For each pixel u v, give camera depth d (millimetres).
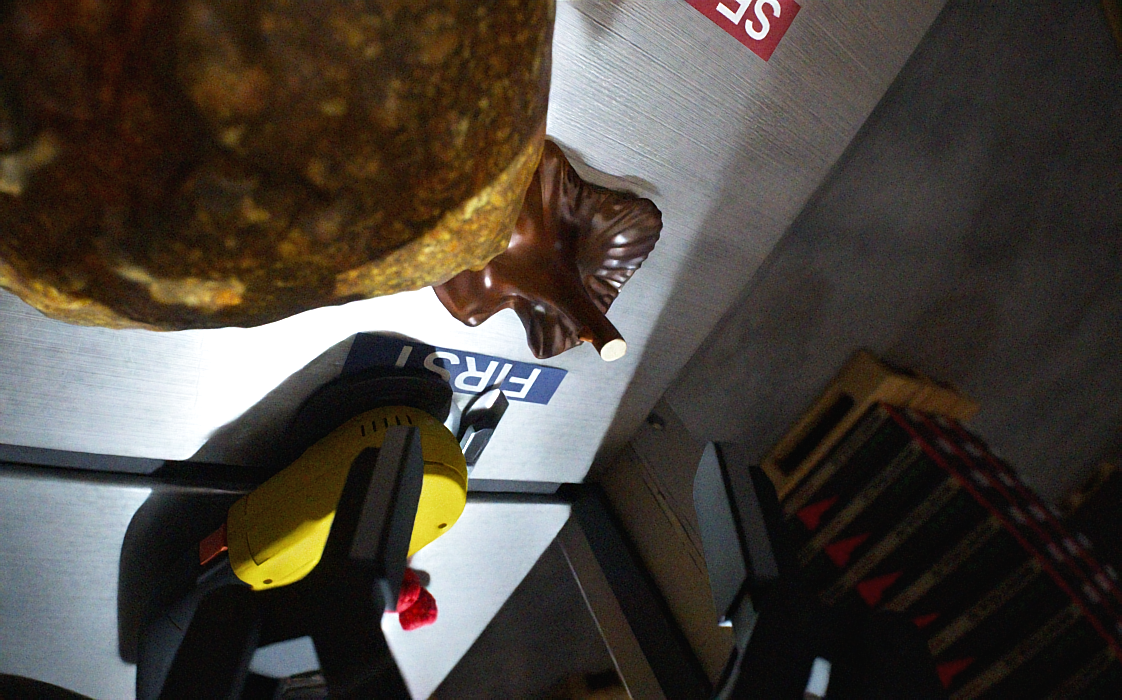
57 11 67
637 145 207
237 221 88
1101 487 6105
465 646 421
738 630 117
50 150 79
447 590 358
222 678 91
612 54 182
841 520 1964
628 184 216
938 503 1712
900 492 1817
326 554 115
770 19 193
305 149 85
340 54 79
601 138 200
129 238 91
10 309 160
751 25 192
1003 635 1488
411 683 431
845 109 231
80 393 187
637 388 298
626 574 302
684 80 197
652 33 182
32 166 78
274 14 70
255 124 76
